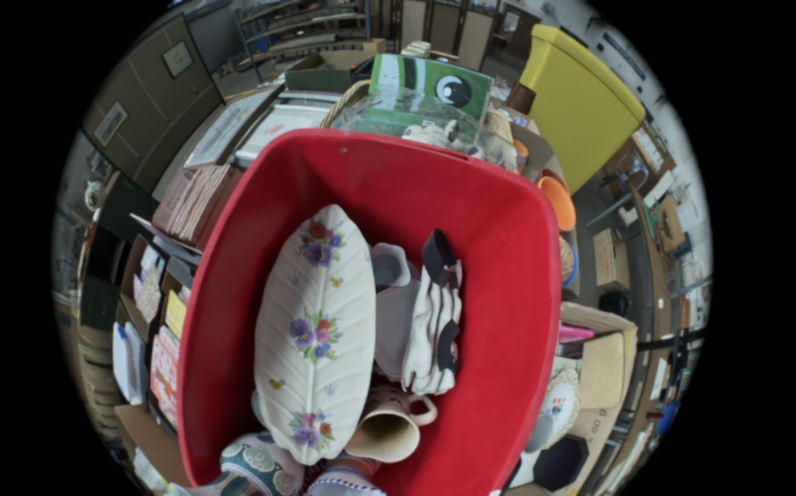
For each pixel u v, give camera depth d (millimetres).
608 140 570
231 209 182
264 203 227
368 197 307
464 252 361
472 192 228
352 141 210
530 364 152
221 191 392
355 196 303
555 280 157
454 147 381
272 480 121
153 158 1036
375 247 350
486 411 175
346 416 207
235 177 422
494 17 709
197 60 805
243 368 229
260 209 223
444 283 311
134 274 395
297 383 231
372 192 294
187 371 132
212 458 126
